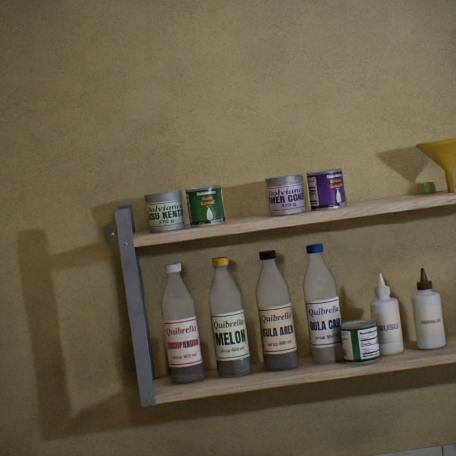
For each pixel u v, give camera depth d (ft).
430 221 9.237
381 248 9.236
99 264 9.169
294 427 9.288
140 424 9.246
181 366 8.746
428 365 8.565
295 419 9.284
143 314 8.509
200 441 9.269
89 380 9.214
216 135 9.147
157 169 9.145
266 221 8.470
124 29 9.081
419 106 9.187
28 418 9.214
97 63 9.087
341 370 8.545
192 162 9.152
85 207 9.143
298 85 9.147
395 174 9.209
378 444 9.317
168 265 8.770
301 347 9.256
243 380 8.617
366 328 8.617
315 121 9.166
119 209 9.047
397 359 8.636
